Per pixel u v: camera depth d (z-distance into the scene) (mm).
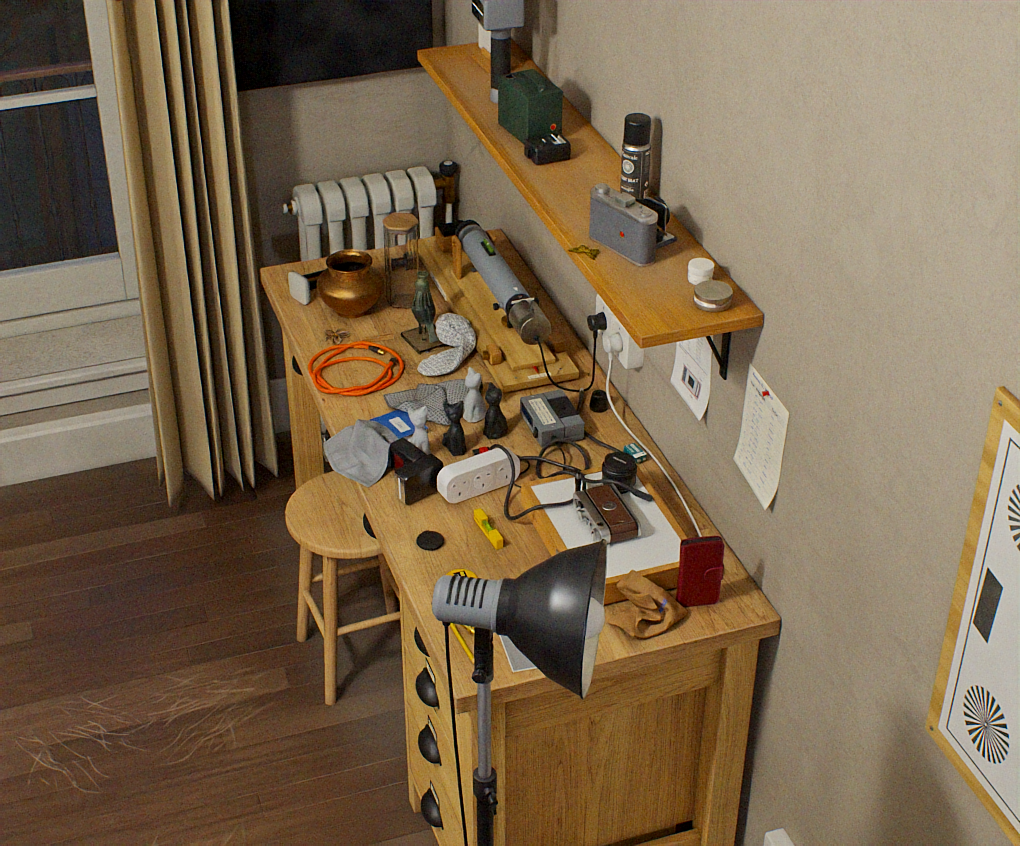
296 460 4139
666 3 2867
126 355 4415
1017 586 2138
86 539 4285
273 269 3877
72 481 4488
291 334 3644
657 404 3275
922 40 2129
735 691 3008
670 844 3232
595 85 3265
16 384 4301
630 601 2928
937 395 2263
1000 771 2264
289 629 4010
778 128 2559
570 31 3339
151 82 3735
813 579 2747
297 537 3598
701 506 3157
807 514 2722
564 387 3479
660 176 3041
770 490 2831
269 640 3978
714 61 2730
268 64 4000
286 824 3510
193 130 3822
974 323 2141
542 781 3064
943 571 2337
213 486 4474
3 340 4474
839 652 2705
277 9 3931
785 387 2711
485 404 3376
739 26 2618
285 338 3938
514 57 3579
